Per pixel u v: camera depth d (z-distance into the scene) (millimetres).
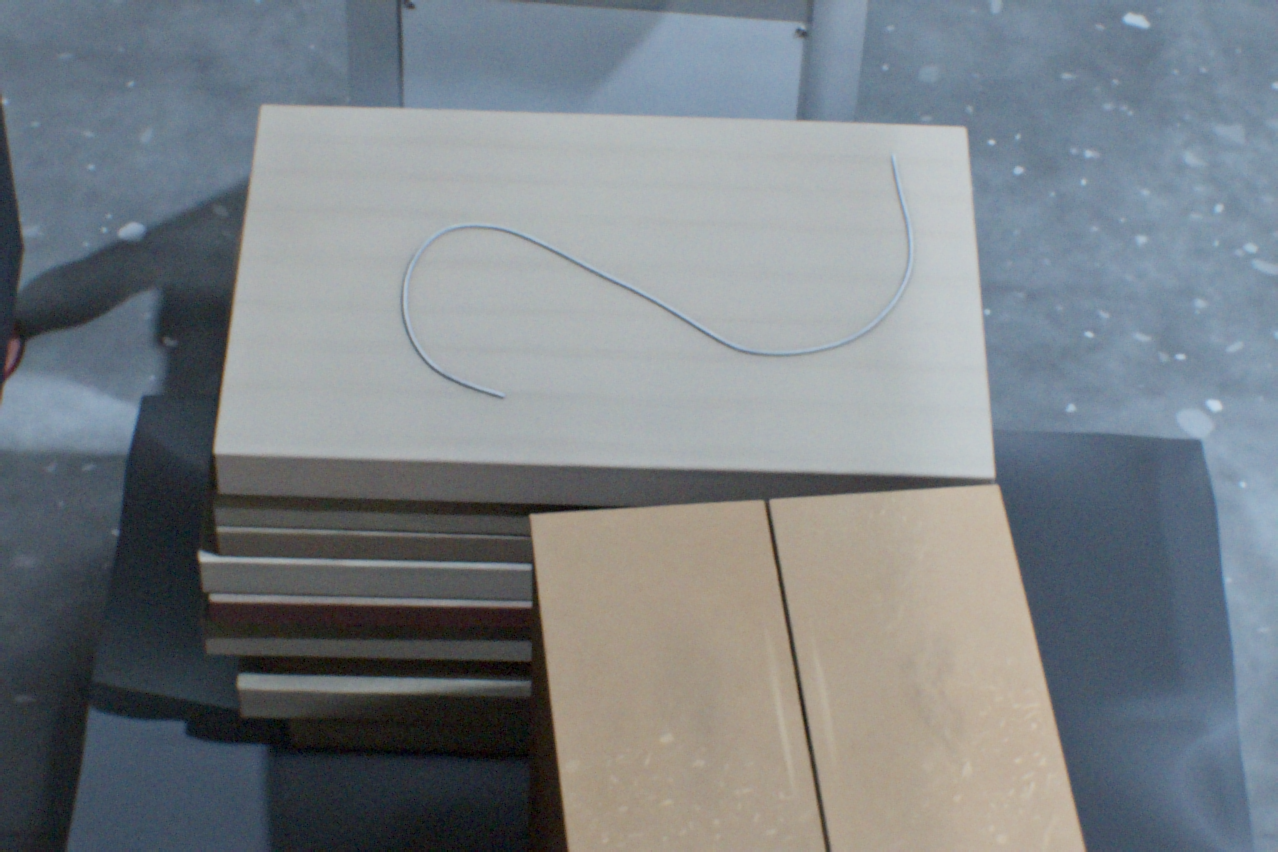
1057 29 2765
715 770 1622
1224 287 2564
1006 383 2485
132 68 2688
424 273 1878
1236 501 2414
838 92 2041
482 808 1972
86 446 2407
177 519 2115
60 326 2488
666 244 1902
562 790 1611
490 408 1810
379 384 1819
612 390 1823
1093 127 2683
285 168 1933
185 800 1967
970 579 1711
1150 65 2739
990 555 1723
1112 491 2163
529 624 1890
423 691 1939
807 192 1936
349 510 1823
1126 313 2540
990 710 1654
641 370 1834
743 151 1957
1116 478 2170
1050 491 2160
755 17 2001
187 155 2620
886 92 2701
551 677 1657
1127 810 1989
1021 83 2716
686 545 1719
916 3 2780
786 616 1696
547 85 2058
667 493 1804
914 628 1688
